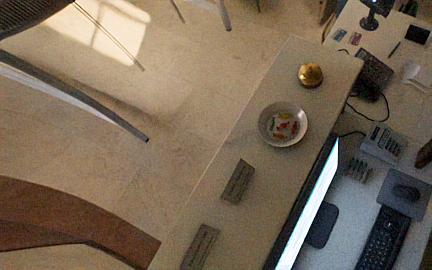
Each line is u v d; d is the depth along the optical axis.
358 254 0.984
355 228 1.012
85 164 1.892
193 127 1.979
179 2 2.363
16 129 1.965
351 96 1.185
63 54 2.162
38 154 1.912
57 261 1.370
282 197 0.722
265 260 0.675
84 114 2.015
